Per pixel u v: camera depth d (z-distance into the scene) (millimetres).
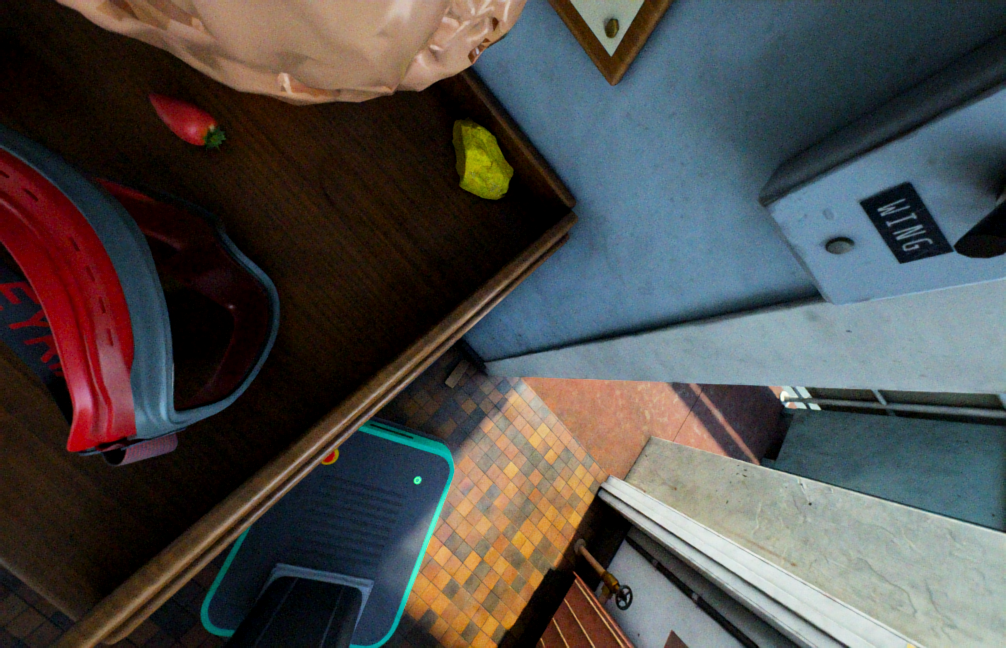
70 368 98
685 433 1476
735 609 755
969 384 131
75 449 110
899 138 84
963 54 87
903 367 145
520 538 1098
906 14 89
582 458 1248
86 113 159
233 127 183
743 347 205
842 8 96
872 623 524
